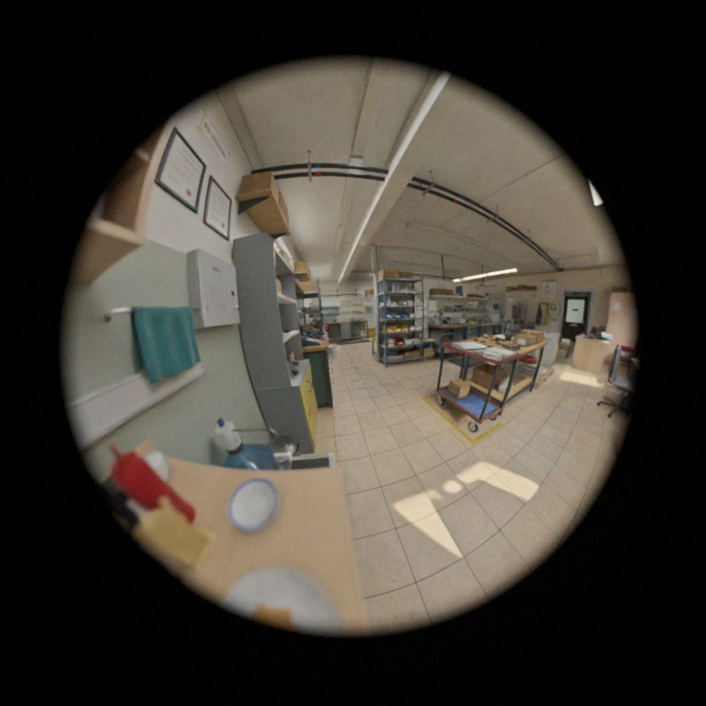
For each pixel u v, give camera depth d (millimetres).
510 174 537
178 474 166
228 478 203
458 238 2093
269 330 842
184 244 345
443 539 364
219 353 617
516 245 1793
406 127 437
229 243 659
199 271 404
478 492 545
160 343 247
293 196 1239
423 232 2188
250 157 577
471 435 1033
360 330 6878
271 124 378
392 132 519
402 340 3046
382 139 593
